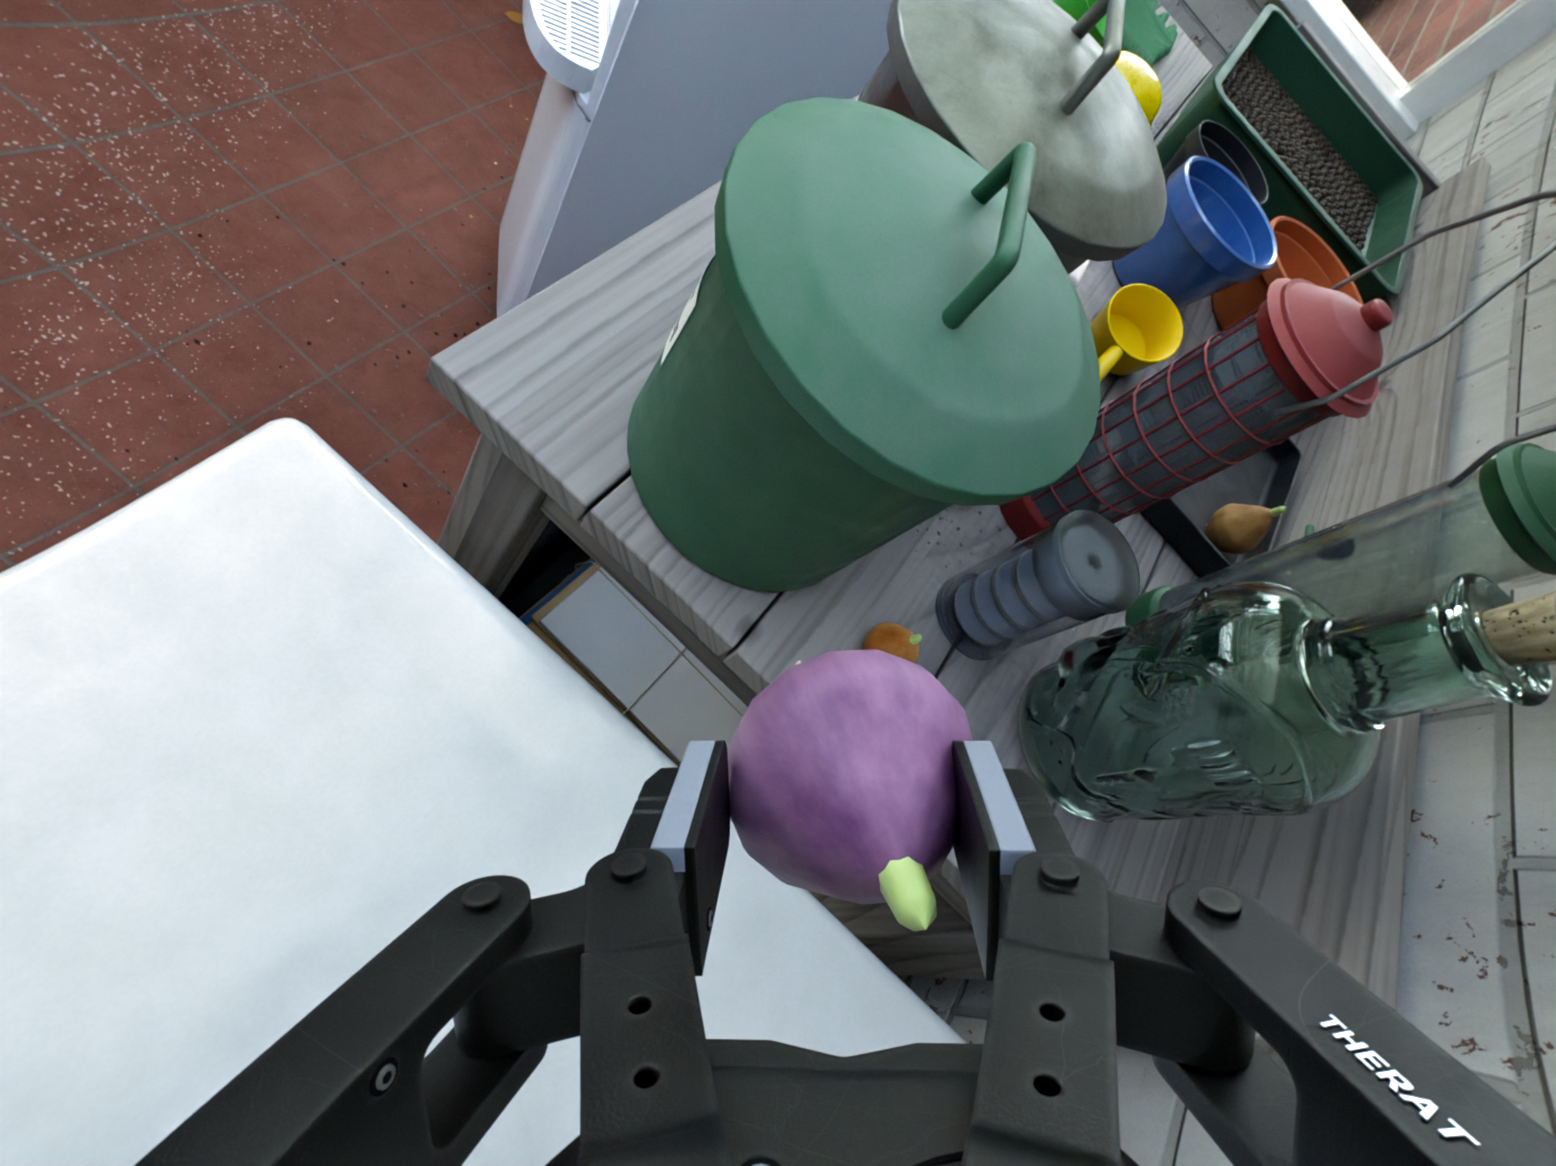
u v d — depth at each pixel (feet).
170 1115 1.030
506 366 1.498
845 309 1.028
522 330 1.541
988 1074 0.253
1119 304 2.437
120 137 4.219
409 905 1.216
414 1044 0.304
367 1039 0.295
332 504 1.365
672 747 3.581
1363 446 2.523
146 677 1.163
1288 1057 0.291
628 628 3.684
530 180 4.208
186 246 4.170
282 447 1.359
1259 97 3.463
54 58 4.229
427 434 4.418
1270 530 2.427
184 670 1.187
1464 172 3.584
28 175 3.968
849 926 2.322
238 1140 0.262
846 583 1.701
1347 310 1.445
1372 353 1.446
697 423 1.280
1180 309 2.824
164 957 1.070
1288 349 1.440
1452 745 1.684
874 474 1.070
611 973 0.299
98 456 3.664
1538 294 2.707
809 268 1.032
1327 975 0.310
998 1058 0.259
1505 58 4.764
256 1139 0.261
